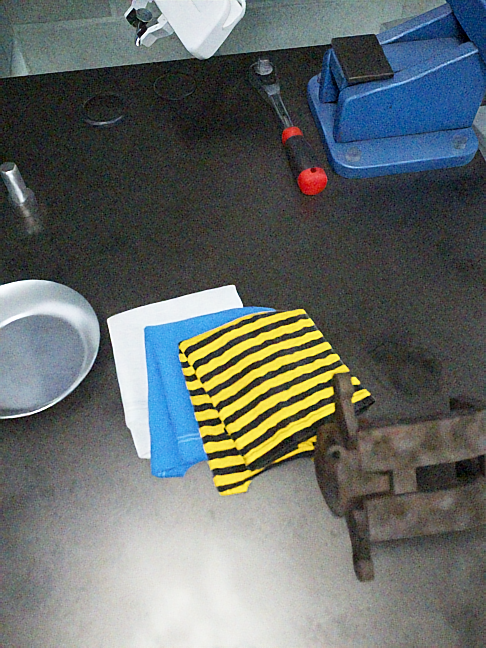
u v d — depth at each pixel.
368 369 0.579
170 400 0.534
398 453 0.440
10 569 0.482
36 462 0.530
